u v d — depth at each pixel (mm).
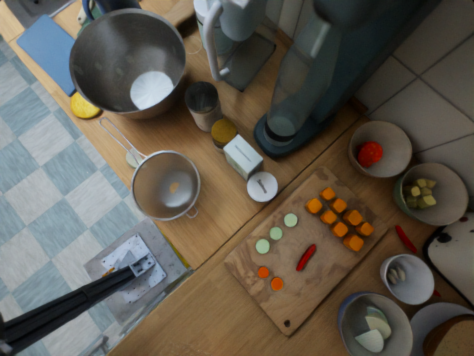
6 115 1549
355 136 493
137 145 532
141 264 886
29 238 1396
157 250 910
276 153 498
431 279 422
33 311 457
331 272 455
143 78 562
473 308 447
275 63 565
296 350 447
